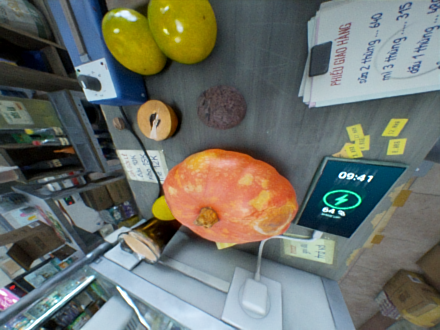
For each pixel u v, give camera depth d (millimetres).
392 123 135
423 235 794
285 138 178
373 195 160
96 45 164
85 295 2760
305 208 198
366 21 112
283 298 227
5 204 844
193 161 155
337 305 215
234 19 147
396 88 121
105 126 1320
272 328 185
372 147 149
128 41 140
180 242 340
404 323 946
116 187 1273
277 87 158
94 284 2592
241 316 197
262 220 133
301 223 211
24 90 1566
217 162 145
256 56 153
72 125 929
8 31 624
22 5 693
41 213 912
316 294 232
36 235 964
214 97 168
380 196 158
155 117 202
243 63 160
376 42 115
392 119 134
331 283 245
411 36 108
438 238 773
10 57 847
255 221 134
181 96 206
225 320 194
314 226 205
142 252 258
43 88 954
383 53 116
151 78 212
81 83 178
